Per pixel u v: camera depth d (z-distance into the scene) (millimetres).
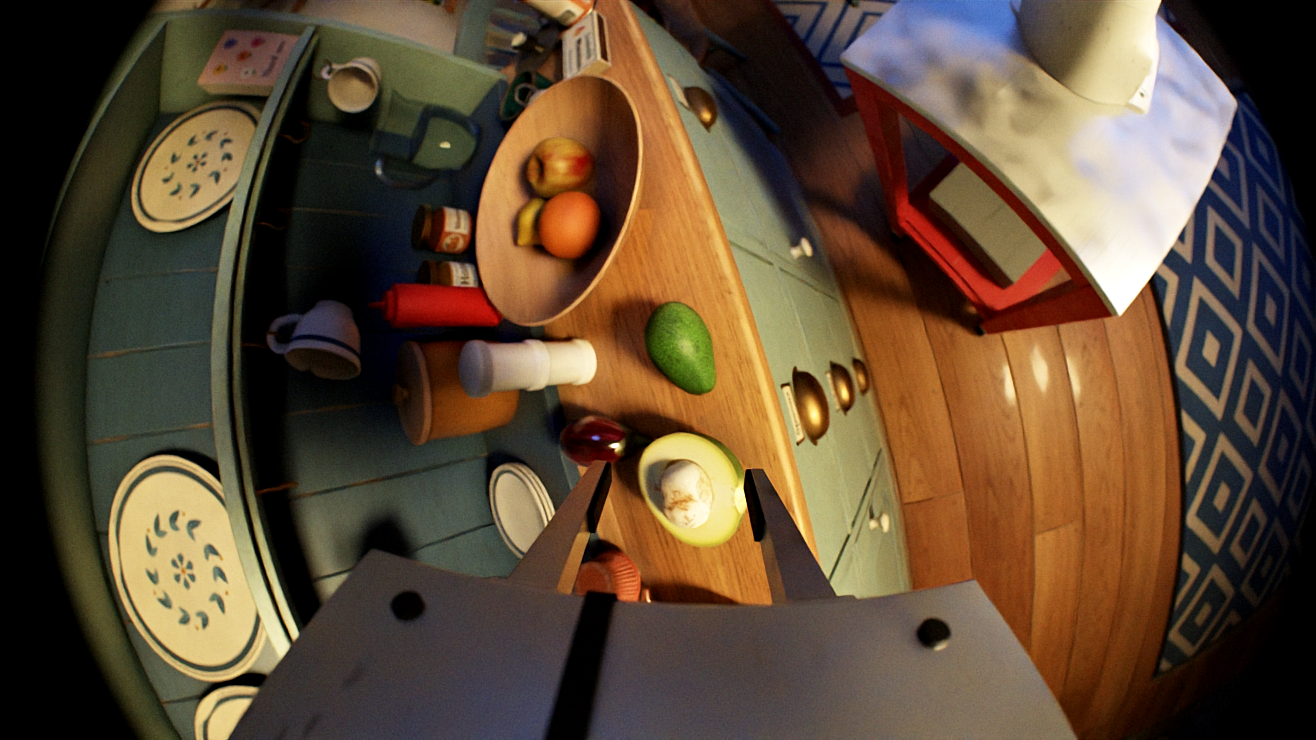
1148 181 142
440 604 51
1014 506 829
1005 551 840
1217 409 355
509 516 515
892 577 758
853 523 550
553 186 369
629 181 362
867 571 562
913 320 979
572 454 390
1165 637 375
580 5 391
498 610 52
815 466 449
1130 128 138
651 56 374
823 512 434
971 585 57
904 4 245
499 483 511
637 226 393
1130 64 86
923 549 993
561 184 369
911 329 985
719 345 353
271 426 308
